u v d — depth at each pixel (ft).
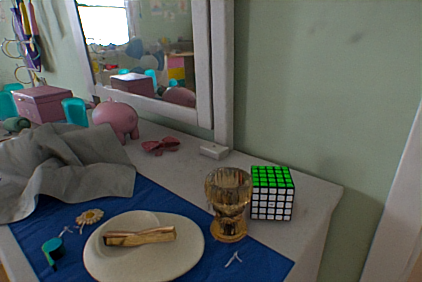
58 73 4.146
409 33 1.115
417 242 1.391
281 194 1.159
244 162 1.783
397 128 1.268
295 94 1.564
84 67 3.017
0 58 6.522
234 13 1.650
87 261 0.969
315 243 1.444
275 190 1.150
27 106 2.574
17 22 3.939
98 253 0.997
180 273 0.915
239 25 1.656
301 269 1.332
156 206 1.346
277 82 1.617
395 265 1.468
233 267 0.988
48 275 0.974
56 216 1.289
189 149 2.000
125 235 1.027
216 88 1.746
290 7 1.407
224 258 1.028
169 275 0.905
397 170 1.295
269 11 1.493
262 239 1.123
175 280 0.942
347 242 1.681
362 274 1.636
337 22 1.282
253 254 1.043
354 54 1.281
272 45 1.553
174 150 1.959
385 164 1.362
